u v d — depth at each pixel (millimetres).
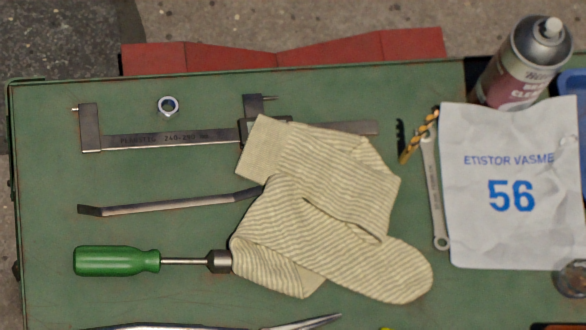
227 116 1484
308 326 1387
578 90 1495
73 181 1454
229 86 1497
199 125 1480
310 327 1387
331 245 1423
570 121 1447
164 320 1398
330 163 1446
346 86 1499
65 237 1430
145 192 1450
